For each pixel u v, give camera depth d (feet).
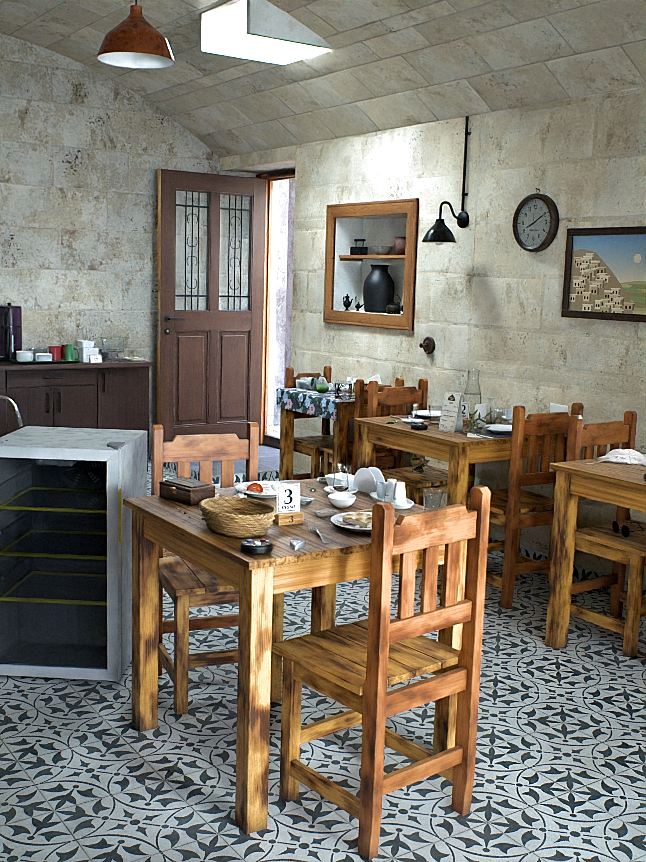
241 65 20.108
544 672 12.492
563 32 14.491
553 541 13.201
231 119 22.978
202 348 25.236
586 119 15.612
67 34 21.291
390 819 8.993
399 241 19.974
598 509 15.901
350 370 21.292
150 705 10.559
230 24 18.558
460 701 8.991
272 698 11.364
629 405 15.267
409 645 9.210
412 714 11.175
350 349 21.244
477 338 17.972
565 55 14.975
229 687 11.756
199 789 9.416
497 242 17.399
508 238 17.173
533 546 17.137
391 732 9.785
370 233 21.587
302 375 20.828
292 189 27.569
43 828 8.683
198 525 9.331
